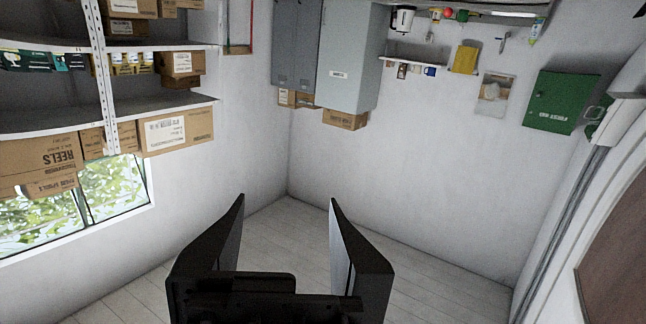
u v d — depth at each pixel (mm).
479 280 3492
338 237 203
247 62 3471
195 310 147
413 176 3676
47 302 2514
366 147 3895
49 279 2467
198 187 3417
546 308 1904
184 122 2534
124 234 2866
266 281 157
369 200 4086
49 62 1769
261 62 3639
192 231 3528
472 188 3361
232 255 202
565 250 1930
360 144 3927
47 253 2398
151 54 2226
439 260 3753
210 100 2694
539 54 2730
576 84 2544
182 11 2687
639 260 1180
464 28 2983
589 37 2559
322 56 3315
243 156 3840
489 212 3334
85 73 2253
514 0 2253
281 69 3676
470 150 3266
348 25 3073
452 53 3102
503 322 2984
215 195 3653
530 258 3052
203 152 3336
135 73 2391
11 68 1677
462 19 2580
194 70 2552
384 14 3170
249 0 3248
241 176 3914
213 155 3457
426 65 3074
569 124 2634
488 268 3503
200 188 3443
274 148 4282
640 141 1548
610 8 2490
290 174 4693
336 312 152
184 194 3293
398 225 3963
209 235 183
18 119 1891
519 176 3084
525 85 2847
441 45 3134
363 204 4152
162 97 2649
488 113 3067
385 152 3779
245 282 156
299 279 3284
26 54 1701
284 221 4195
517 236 3245
